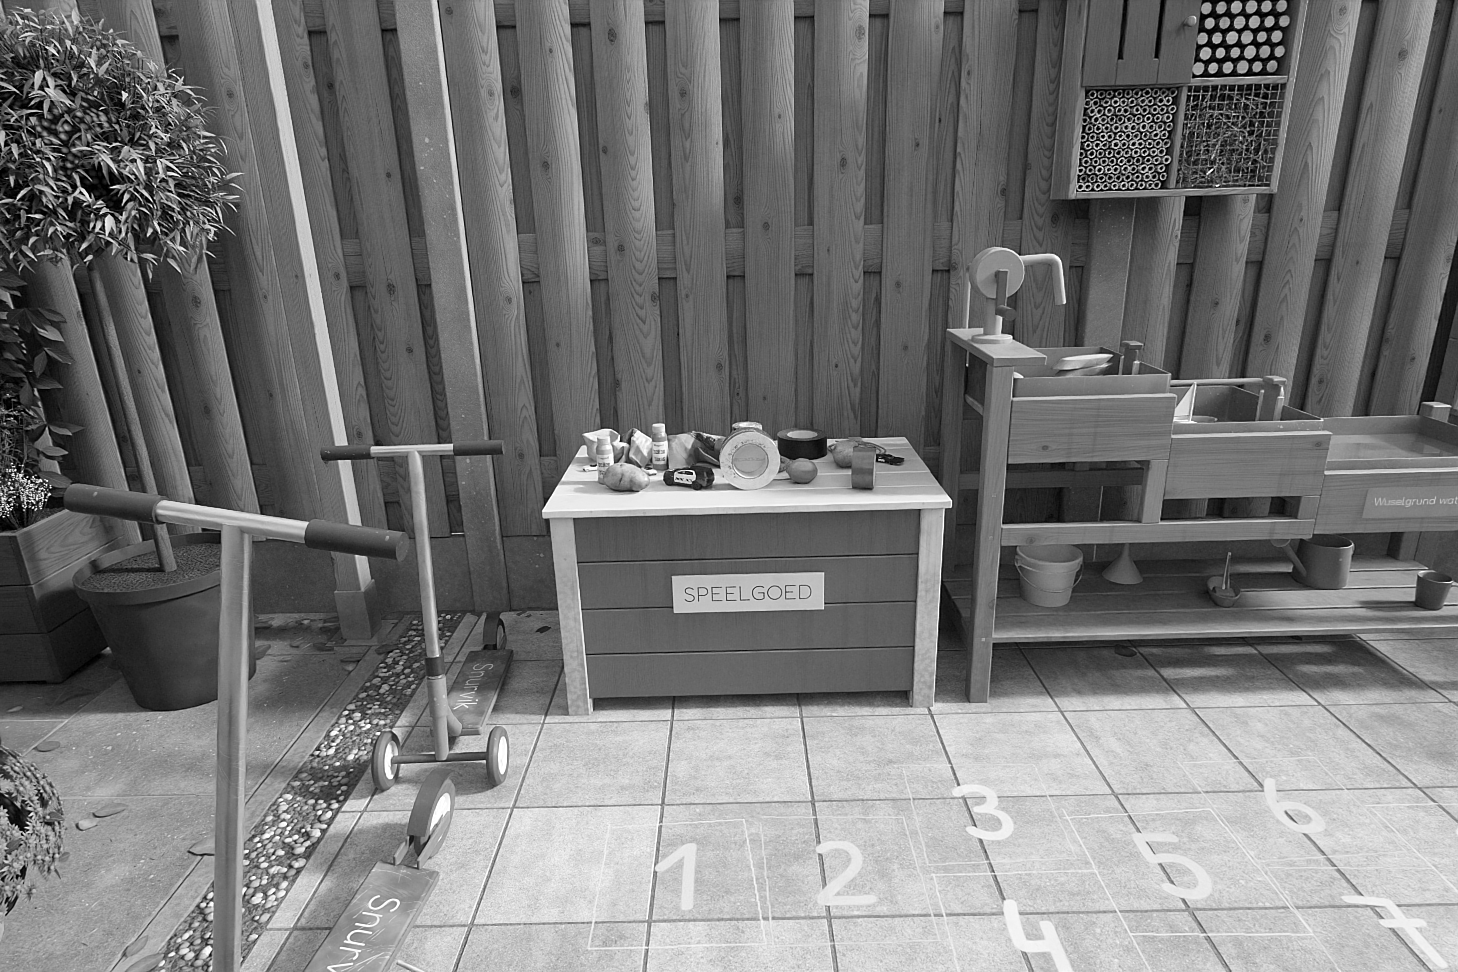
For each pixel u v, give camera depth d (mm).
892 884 1532
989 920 1450
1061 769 1823
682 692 2060
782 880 1549
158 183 1809
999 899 1493
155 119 1823
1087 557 2554
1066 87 2104
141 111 1737
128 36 2138
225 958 981
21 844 1208
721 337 2374
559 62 2157
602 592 1976
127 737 2036
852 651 2025
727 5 2132
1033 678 2167
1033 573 2130
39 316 2264
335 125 2232
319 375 2225
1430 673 2141
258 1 1960
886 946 1406
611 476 1969
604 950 1412
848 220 2277
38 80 1619
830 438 2465
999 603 2173
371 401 2463
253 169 2236
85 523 2349
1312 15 2124
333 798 1806
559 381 2413
